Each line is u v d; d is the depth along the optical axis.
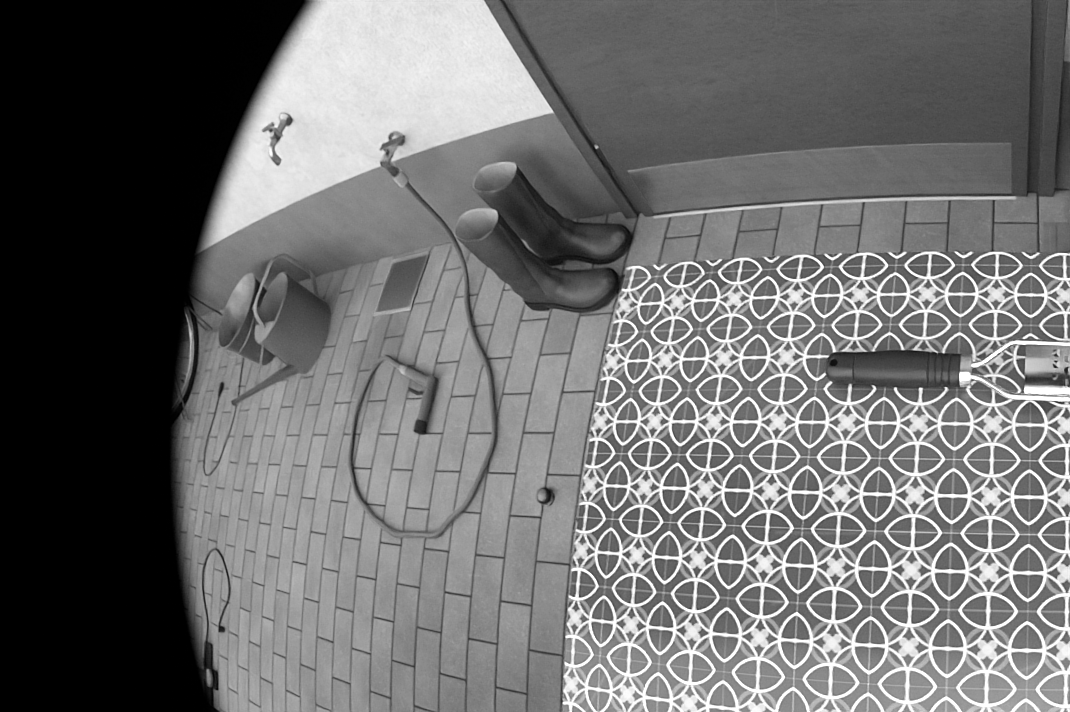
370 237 1.617
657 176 1.555
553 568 1.452
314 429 1.564
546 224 1.533
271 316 1.484
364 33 0.904
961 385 0.613
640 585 0.578
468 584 1.437
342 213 1.466
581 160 1.501
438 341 1.631
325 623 1.391
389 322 1.662
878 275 0.658
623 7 1.051
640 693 0.551
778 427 0.617
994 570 0.581
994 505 0.596
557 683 1.377
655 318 0.650
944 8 1.146
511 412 1.563
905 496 0.599
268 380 1.435
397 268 1.713
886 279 0.657
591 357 1.600
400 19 0.916
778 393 0.626
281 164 1.165
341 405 1.585
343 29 0.862
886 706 0.551
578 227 1.617
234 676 1.313
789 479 0.604
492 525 1.480
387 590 1.426
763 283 0.658
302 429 1.566
